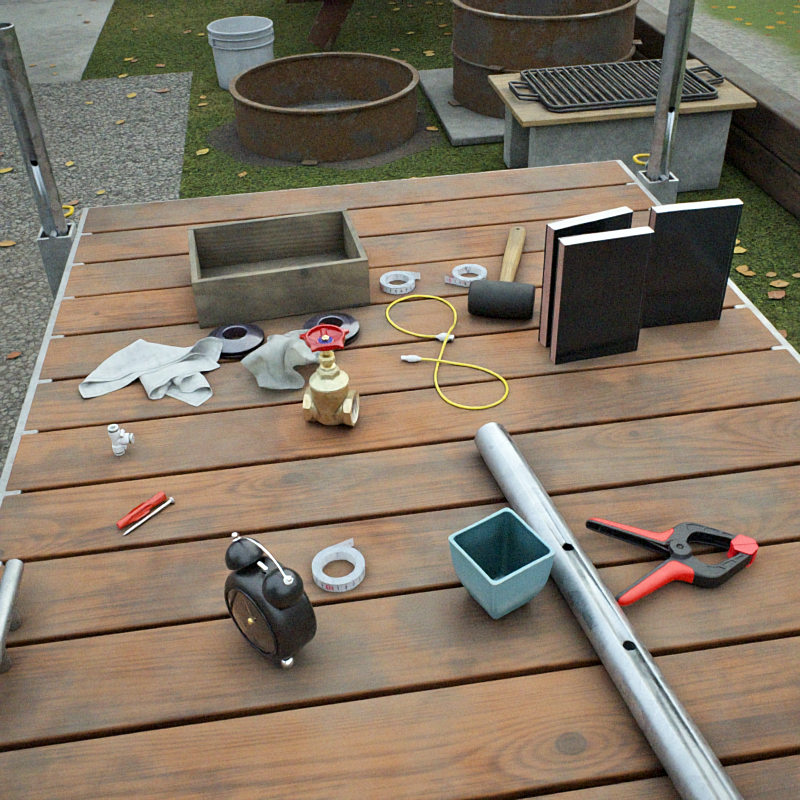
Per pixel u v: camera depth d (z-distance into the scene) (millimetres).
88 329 1595
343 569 1121
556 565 1066
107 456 1311
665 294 1509
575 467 1260
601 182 2030
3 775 912
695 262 1481
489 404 1382
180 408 1401
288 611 949
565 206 1937
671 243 1454
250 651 1024
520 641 1023
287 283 1571
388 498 1221
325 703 979
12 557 1156
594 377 1429
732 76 3421
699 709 947
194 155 3703
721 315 1567
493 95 3782
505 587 990
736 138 3388
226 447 1319
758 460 1259
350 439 1324
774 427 1316
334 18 4722
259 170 3553
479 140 3680
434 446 1306
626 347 1478
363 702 967
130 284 1724
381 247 1813
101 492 1250
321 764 910
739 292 1629
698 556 1118
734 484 1222
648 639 1020
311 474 1266
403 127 3699
